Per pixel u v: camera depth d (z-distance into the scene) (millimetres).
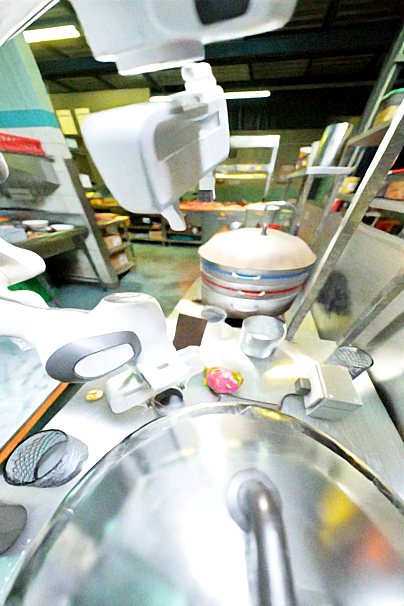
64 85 4518
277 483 154
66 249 1803
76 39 3095
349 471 185
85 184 1798
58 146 1448
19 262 546
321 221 1086
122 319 276
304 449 190
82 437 405
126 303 276
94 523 147
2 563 271
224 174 3075
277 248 703
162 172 160
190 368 433
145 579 114
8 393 544
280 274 713
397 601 112
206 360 585
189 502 143
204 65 188
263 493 118
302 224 1790
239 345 627
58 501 324
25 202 1819
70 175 1572
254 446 182
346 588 111
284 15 116
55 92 4751
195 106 163
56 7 2533
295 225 1127
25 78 1212
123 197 165
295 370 558
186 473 161
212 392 496
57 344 240
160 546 125
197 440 191
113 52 127
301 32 2877
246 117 4624
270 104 4412
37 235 1574
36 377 590
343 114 4308
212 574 112
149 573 116
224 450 178
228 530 127
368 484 179
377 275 613
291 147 4809
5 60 1173
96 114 134
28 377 589
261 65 3697
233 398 325
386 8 2479
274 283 741
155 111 126
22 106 1314
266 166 2679
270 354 589
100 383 514
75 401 471
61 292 2326
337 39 2069
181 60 134
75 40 3115
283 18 119
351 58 3450
